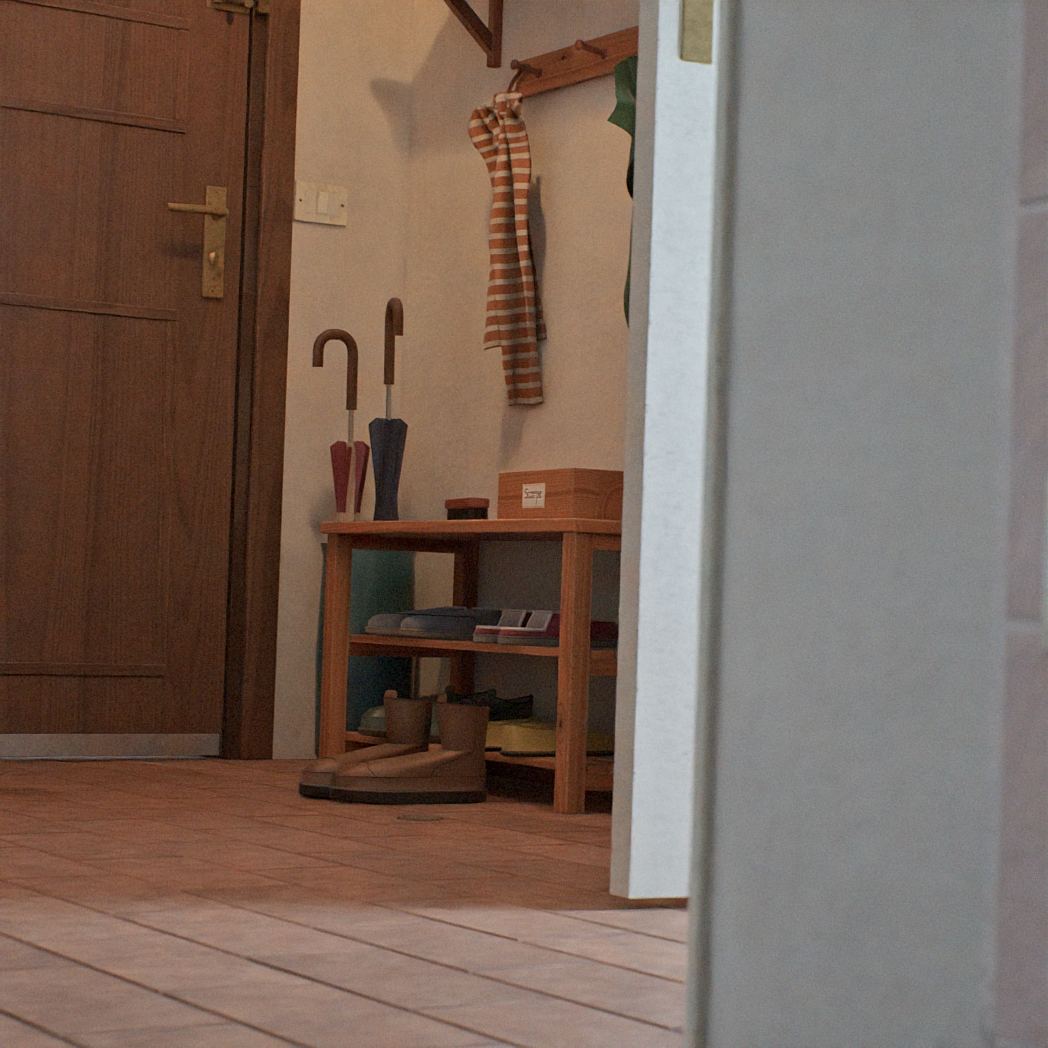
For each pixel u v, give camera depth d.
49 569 4.483
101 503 4.539
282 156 4.731
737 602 1.348
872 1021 1.240
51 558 4.485
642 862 2.625
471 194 4.694
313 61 4.786
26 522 4.459
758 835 1.324
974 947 1.180
